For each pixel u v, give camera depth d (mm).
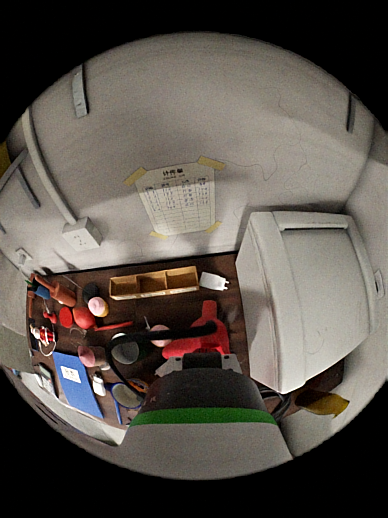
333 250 325
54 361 359
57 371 338
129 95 140
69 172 233
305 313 268
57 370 341
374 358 165
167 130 220
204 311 443
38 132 103
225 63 96
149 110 178
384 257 231
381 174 158
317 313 264
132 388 107
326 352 221
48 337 390
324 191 359
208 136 240
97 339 444
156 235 466
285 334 234
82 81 59
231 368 145
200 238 508
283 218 338
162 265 559
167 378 106
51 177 216
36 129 91
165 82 132
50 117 93
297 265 313
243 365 409
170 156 269
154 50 52
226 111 194
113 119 174
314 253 323
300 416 469
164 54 68
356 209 348
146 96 151
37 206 254
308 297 281
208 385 89
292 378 194
